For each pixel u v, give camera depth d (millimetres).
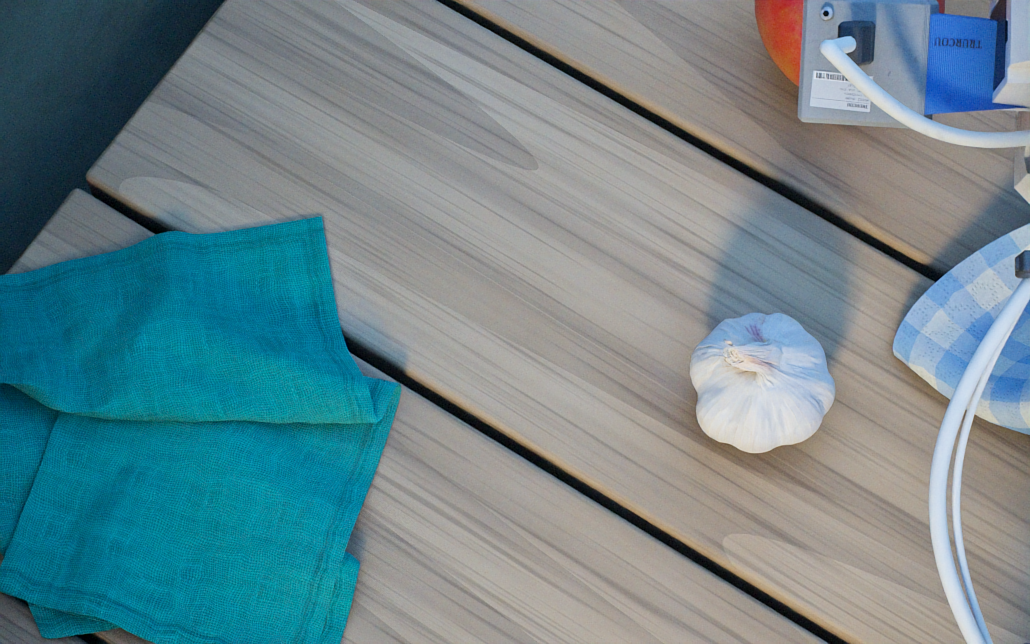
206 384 914
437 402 939
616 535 905
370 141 969
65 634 890
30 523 899
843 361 931
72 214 958
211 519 902
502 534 906
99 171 965
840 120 725
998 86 715
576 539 905
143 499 905
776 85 977
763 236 951
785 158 964
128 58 1047
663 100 974
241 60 983
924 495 910
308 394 912
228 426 914
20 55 962
